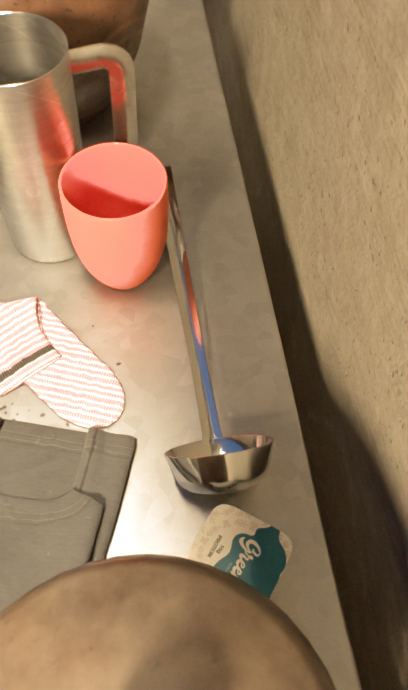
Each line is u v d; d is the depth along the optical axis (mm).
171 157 761
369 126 501
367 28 484
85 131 778
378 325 528
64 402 598
